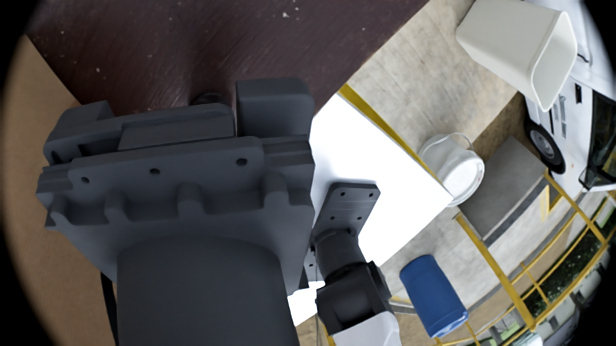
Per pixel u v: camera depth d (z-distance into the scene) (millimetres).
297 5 209
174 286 57
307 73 245
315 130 300
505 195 2373
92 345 93
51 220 53
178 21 190
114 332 66
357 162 338
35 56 144
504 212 2305
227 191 68
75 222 55
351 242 366
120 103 211
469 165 1275
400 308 2621
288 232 78
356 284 287
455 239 2173
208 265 64
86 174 51
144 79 207
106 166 52
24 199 100
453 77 1248
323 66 245
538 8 696
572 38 686
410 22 1044
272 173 67
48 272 95
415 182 387
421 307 1849
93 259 68
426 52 1140
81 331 93
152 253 62
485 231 2376
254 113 76
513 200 2279
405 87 1219
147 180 58
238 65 226
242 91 74
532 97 844
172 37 196
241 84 77
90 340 94
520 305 1245
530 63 716
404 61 1143
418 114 1322
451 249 2268
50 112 151
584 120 1284
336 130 306
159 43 195
